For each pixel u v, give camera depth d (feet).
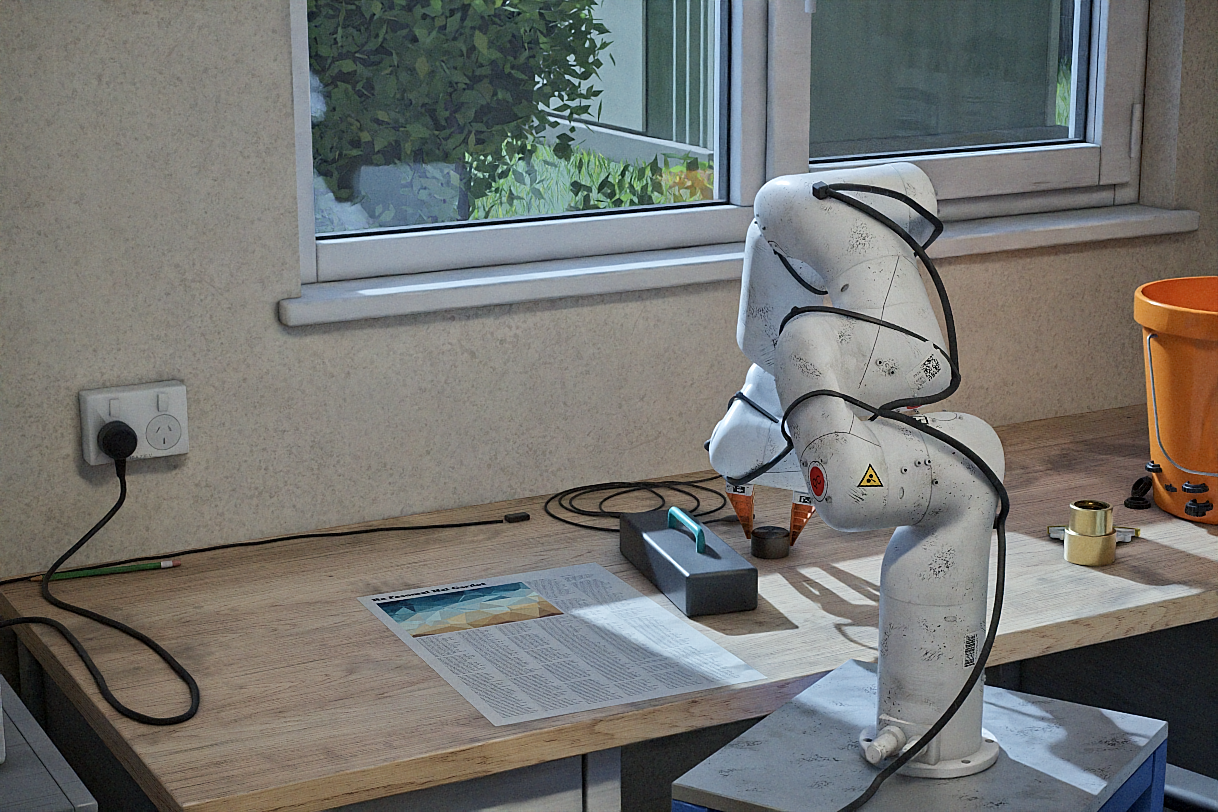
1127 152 10.846
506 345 9.208
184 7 8.249
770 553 8.467
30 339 8.232
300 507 8.909
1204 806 6.830
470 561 8.462
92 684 7.197
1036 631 7.708
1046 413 10.719
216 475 8.705
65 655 7.465
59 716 8.084
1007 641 7.652
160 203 8.363
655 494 9.344
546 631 7.678
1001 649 7.647
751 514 8.441
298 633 7.671
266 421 8.759
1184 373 8.748
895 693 6.325
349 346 8.864
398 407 9.027
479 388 9.189
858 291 6.383
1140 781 6.529
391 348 8.956
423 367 9.043
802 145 9.917
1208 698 9.486
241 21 8.366
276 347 8.713
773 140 9.842
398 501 9.117
